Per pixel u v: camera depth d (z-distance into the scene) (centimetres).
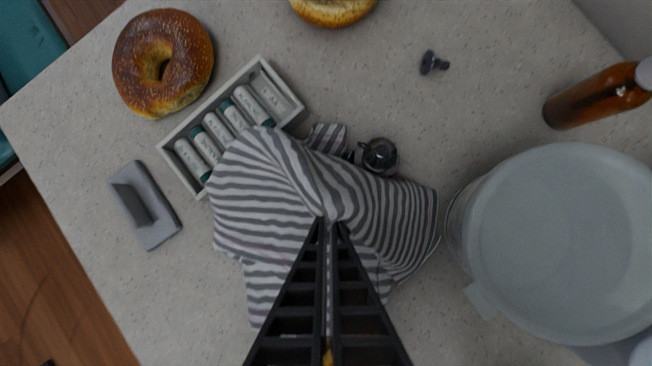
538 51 23.1
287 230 23.2
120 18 27.7
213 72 26.3
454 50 23.9
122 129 27.2
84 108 27.8
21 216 131.4
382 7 24.7
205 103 23.7
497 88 23.3
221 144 24.7
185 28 23.7
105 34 27.9
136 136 27.0
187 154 24.1
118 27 27.7
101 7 131.1
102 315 124.4
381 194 17.0
